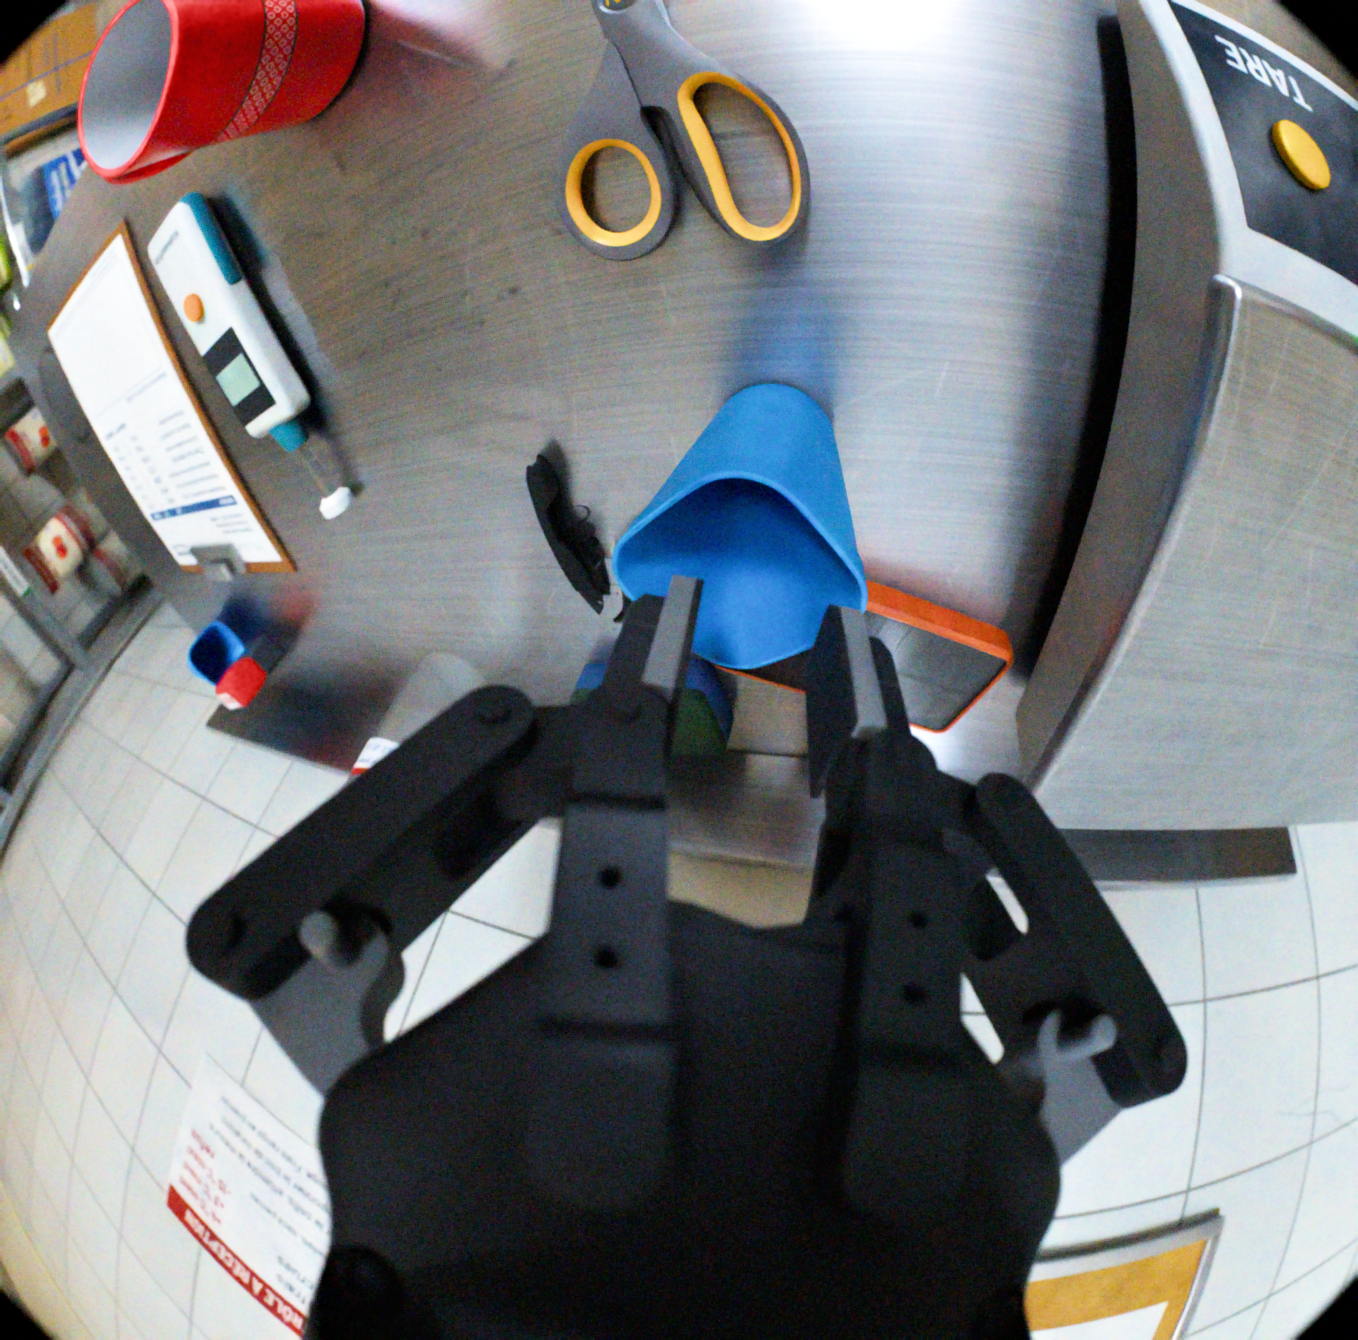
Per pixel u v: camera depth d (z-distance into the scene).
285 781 0.526
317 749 0.499
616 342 0.195
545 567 0.310
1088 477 0.179
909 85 0.090
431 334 0.204
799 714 0.359
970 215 0.121
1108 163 0.083
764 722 0.376
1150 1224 0.129
